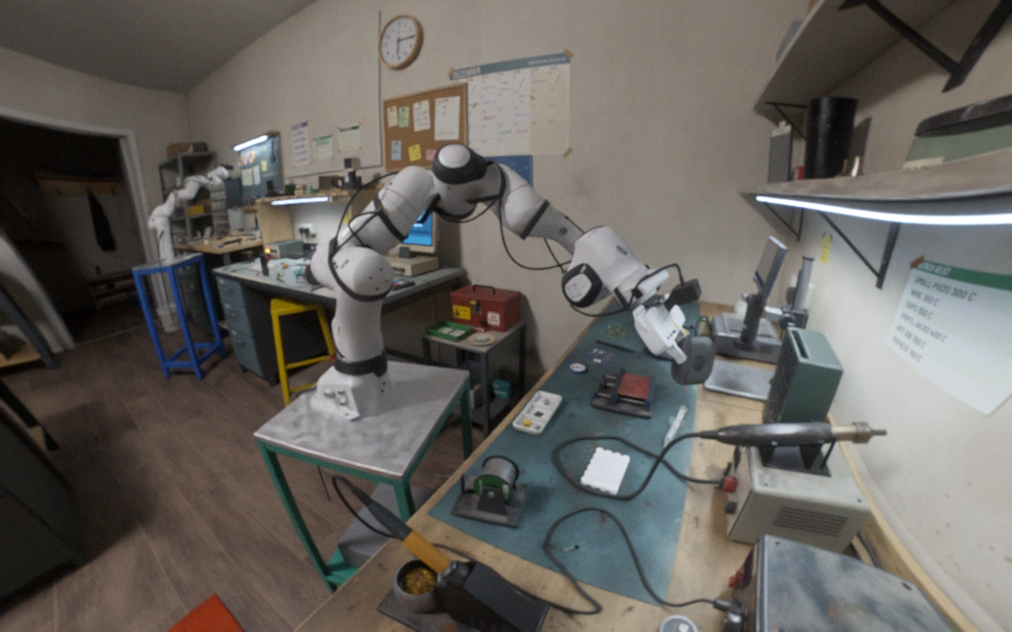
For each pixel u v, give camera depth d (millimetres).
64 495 1121
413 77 1719
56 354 2478
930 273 376
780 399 541
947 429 320
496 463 482
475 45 1515
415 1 1563
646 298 696
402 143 1871
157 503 1193
